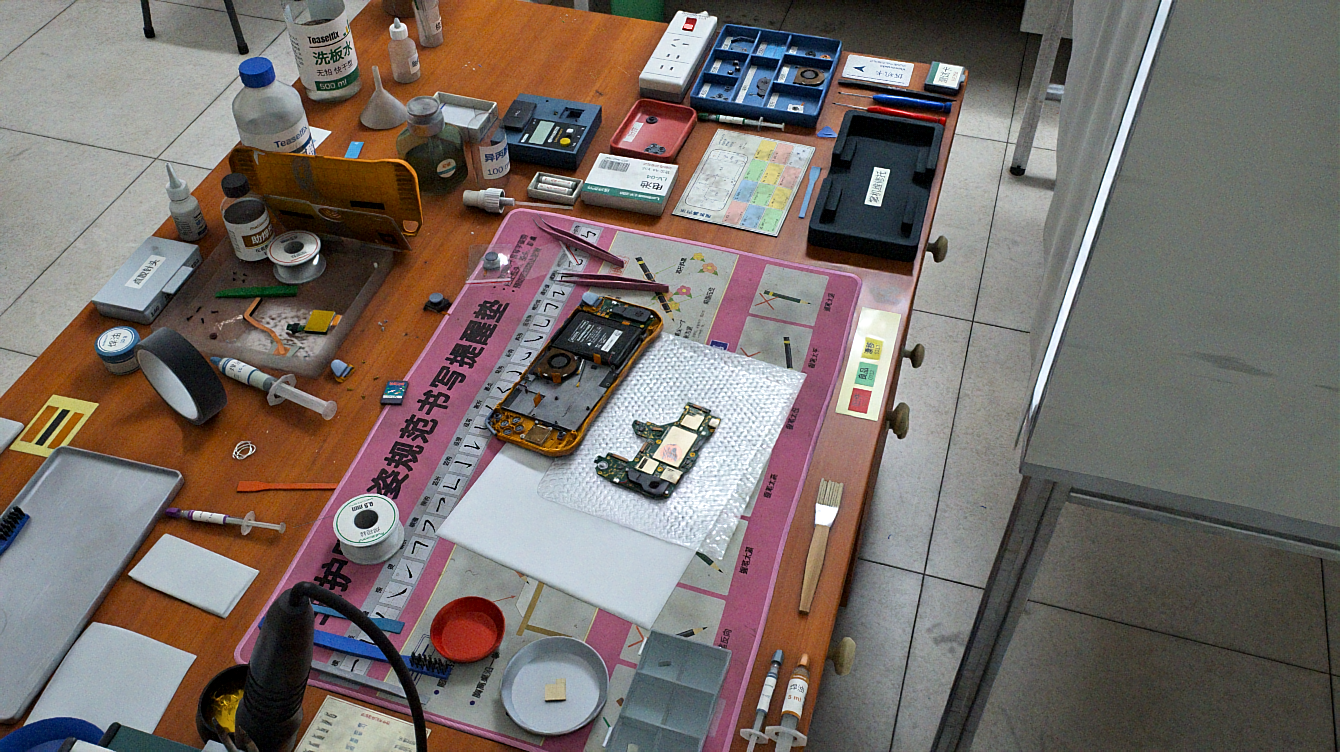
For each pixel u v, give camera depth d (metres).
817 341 1.187
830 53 1.543
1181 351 0.785
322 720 0.913
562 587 0.992
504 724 0.908
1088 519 1.961
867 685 1.758
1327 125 0.647
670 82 1.457
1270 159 0.671
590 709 0.914
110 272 2.398
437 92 1.458
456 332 1.200
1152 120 0.675
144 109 2.789
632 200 1.318
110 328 1.169
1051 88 2.444
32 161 2.654
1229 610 1.841
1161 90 0.661
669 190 1.337
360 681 0.927
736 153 1.402
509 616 0.973
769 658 0.948
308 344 1.190
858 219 1.314
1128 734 1.702
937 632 1.818
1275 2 0.609
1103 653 1.791
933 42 2.961
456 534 1.029
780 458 1.085
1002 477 2.022
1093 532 1.943
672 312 1.217
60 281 2.381
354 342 1.194
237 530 1.037
